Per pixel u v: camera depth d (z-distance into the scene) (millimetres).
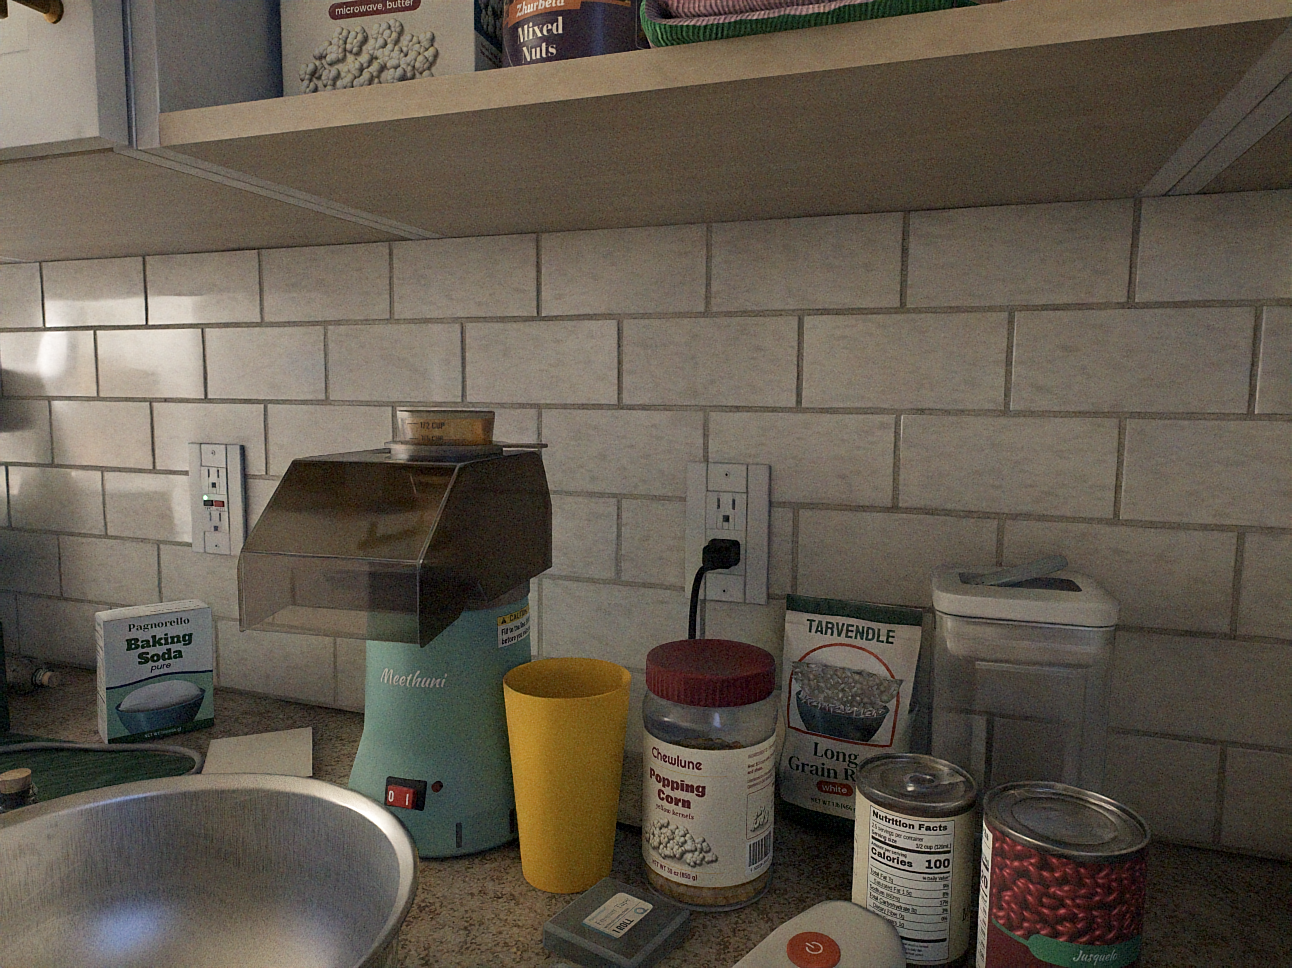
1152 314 590
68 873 431
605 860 559
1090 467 612
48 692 901
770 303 677
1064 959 397
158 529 919
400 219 689
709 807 521
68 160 521
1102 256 597
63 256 901
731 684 516
